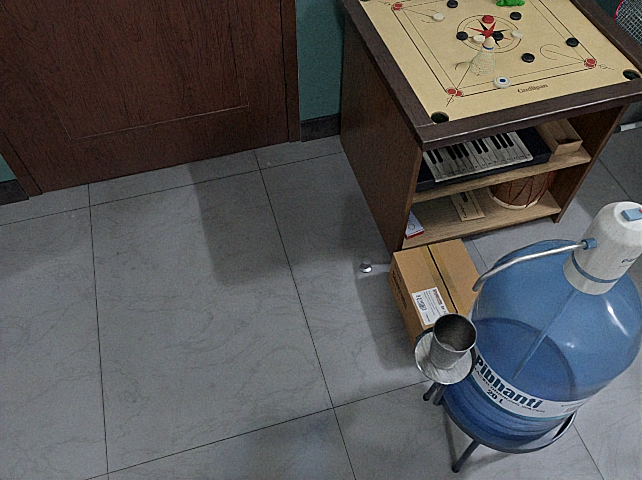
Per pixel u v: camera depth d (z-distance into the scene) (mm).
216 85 1762
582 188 1929
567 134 1626
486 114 1253
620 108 1435
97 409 1494
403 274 1553
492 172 1531
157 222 1855
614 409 1487
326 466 1407
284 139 2039
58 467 1410
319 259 1766
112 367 1562
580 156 1589
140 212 1879
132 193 1928
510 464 1408
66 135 1749
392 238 1700
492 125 1232
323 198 1910
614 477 1389
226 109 1847
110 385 1532
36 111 1655
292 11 1628
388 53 1381
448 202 1801
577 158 1585
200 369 1557
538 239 1806
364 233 1824
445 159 1531
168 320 1646
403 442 1440
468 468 1403
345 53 1729
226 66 1716
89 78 1617
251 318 1648
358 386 1526
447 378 943
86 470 1405
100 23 1495
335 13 1676
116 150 1860
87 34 1509
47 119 1688
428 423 1468
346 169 1986
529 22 1475
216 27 1600
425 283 1536
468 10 1508
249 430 1460
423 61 1384
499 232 1823
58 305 1677
